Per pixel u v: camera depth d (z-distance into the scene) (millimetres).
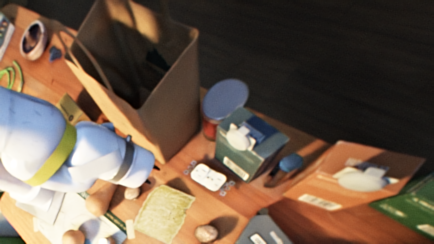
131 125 442
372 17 956
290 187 393
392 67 925
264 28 1146
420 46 889
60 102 623
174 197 515
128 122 440
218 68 1250
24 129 272
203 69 1289
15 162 315
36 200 672
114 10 386
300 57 1073
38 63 764
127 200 590
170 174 535
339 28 1007
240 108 347
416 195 289
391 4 929
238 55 1203
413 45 898
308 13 1061
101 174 363
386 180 243
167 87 327
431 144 872
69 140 312
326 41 1028
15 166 320
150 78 497
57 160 323
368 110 958
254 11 1169
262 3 1152
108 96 386
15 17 828
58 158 321
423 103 883
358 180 252
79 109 589
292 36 1089
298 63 1077
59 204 695
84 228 657
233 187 469
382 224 363
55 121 285
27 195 661
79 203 668
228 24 1229
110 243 578
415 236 345
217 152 449
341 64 1002
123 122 478
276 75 1119
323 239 398
